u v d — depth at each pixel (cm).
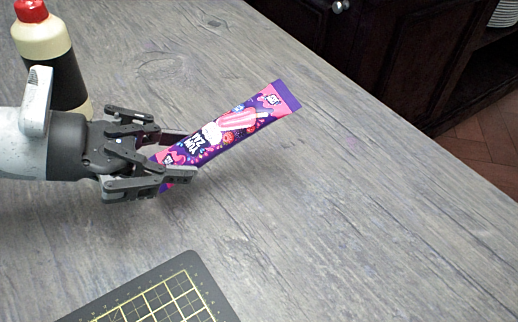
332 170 56.6
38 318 39.8
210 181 53.7
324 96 68.9
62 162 38.3
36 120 33.3
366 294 43.8
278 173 55.6
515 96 195.0
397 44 100.4
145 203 50.5
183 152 45.9
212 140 45.6
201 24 83.9
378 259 47.0
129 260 44.8
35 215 48.2
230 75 71.5
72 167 38.9
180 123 61.5
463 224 51.4
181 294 42.1
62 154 38.0
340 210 51.7
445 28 113.8
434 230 50.5
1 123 36.1
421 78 126.1
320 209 51.6
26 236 46.1
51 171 38.4
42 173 38.4
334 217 50.9
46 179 39.6
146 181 40.6
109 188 38.2
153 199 51.0
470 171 58.3
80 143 38.7
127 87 67.0
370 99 69.2
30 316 39.9
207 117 63.0
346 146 60.3
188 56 74.9
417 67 119.2
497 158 162.6
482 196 55.0
